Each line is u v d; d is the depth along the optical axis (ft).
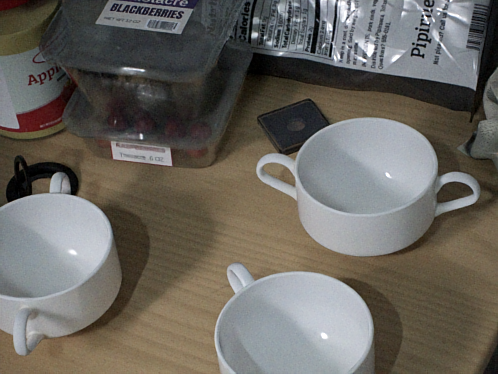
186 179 3.440
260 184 3.403
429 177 3.188
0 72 3.399
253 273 3.194
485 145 3.323
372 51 3.494
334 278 2.866
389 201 3.280
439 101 3.516
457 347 2.985
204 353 3.037
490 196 3.301
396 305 3.085
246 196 3.377
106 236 3.118
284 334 2.985
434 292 3.102
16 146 3.586
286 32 3.599
